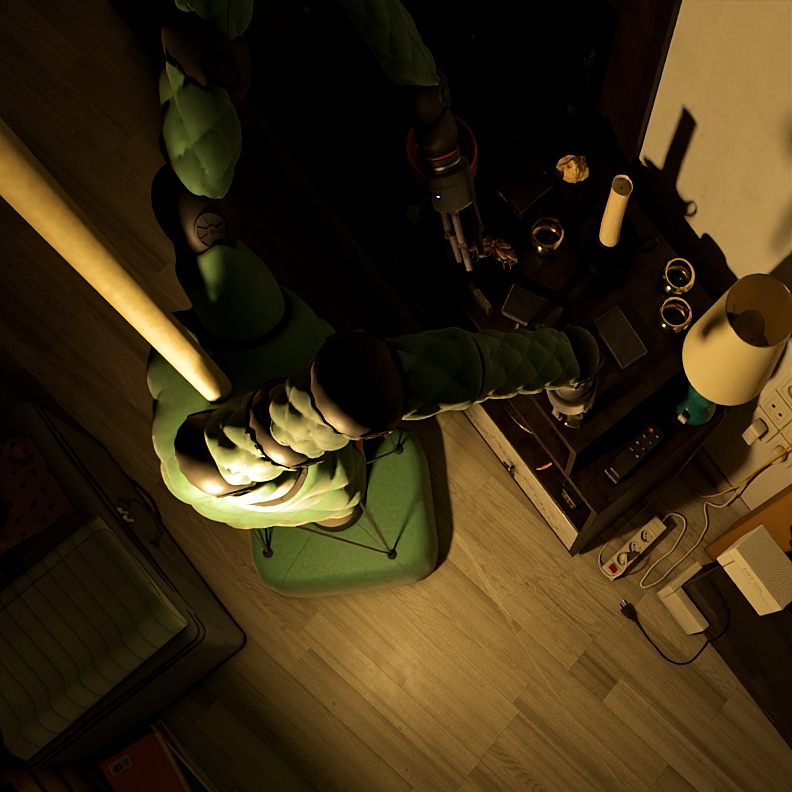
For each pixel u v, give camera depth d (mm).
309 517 1217
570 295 1298
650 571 1926
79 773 1727
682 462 1821
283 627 1818
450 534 1881
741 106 1073
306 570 1658
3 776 1506
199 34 734
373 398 592
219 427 781
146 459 1822
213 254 898
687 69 1116
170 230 869
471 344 646
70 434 1625
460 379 648
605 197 1322
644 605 1915
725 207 1241
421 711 1833
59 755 1505
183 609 1516
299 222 1918
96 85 1897
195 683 1751
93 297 1846
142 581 1501
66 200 639
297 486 1051
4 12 1890
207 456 819
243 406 757
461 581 1873
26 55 1886
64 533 1499
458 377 646
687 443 1487
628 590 1915
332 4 1279
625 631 1904
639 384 1296
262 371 1040
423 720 1831
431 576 1867
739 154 1137
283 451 737
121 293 752
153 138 1899
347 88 1292
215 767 1771
